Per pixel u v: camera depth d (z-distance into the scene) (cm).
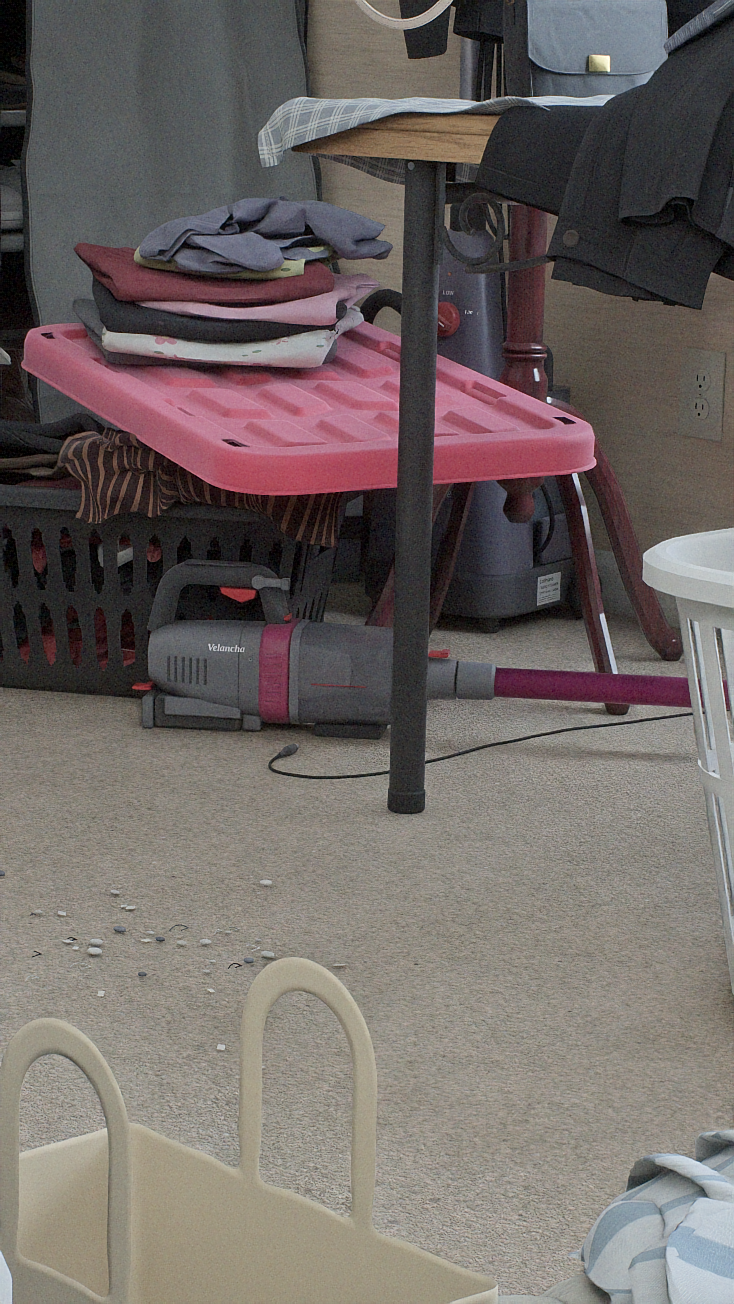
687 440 434.6
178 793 340.3
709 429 430.6
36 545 389.8
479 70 422.8
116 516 377.2
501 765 356.4
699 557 270.7
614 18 383.0
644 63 385.5
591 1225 222.3
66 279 451.3
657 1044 261.5
